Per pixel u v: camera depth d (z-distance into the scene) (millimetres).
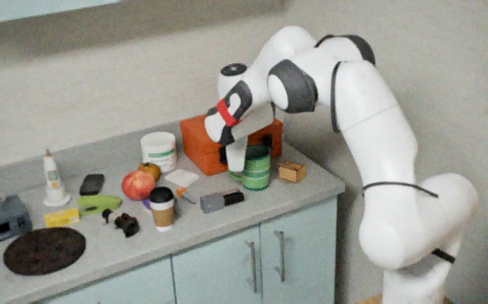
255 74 1319
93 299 1553
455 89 1485
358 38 1178
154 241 1587
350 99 1056
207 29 1972
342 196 2044
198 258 1670
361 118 1050
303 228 1824
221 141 1502
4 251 1552
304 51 1155
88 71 1833
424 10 1509
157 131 2003
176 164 1942
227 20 1995
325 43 1166
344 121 1073
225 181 1846
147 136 1935
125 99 1925
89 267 1502
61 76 1799
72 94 1835
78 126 1883
